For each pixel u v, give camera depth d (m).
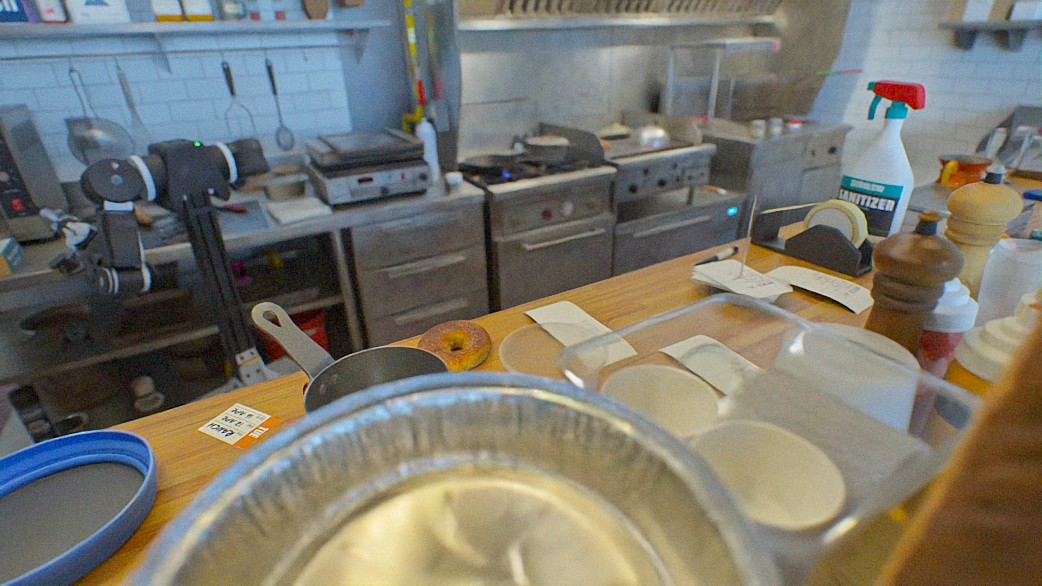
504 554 0.239
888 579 0.200
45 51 1.811
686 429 0.360
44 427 1.652
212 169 1.288
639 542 0.246
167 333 1.742
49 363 1.607
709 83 3.320
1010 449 0.138
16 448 1.721
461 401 0.290
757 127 2.691
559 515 0.259
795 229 1.076
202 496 0.220
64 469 0.516
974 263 0.559
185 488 0.495
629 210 2.627
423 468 0.291
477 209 2.019
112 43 1.891
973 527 0.147
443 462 0.293
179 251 1.543
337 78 2.304
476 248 2.082
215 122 2.137
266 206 1.805
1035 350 0.131
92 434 0.521
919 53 2.882
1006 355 0.393
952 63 2.768
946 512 0.154
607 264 2.443
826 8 3.021
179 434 0.564
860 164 0.985
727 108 3.294
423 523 0.257
